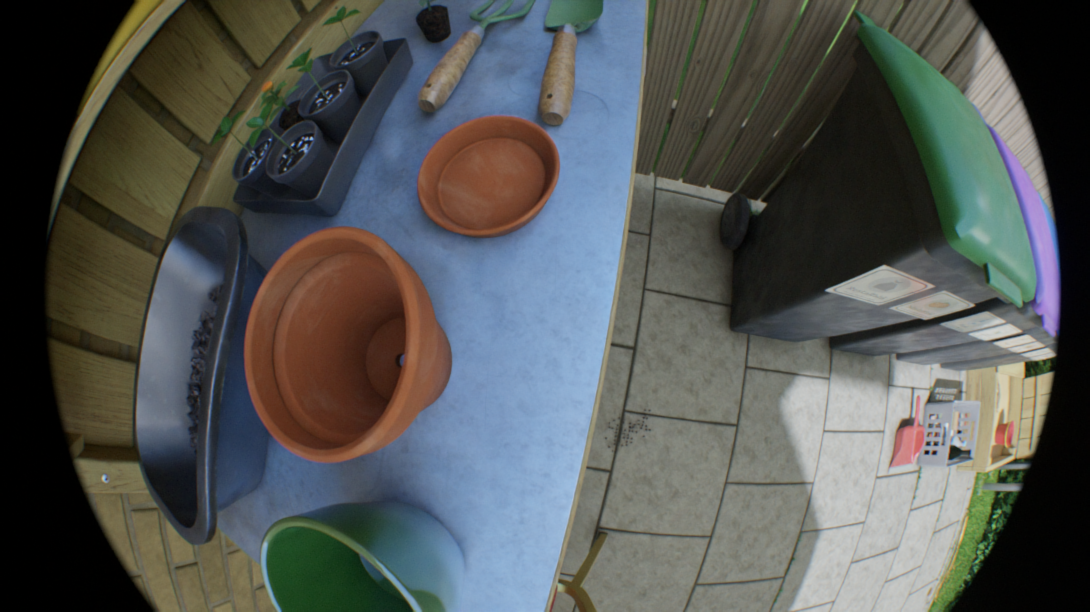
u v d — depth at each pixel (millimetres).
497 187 282
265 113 204
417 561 143
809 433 962
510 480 226
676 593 846
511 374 247
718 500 935
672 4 543
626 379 1068
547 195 256
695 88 761
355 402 209
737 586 825
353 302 218
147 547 124
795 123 739
